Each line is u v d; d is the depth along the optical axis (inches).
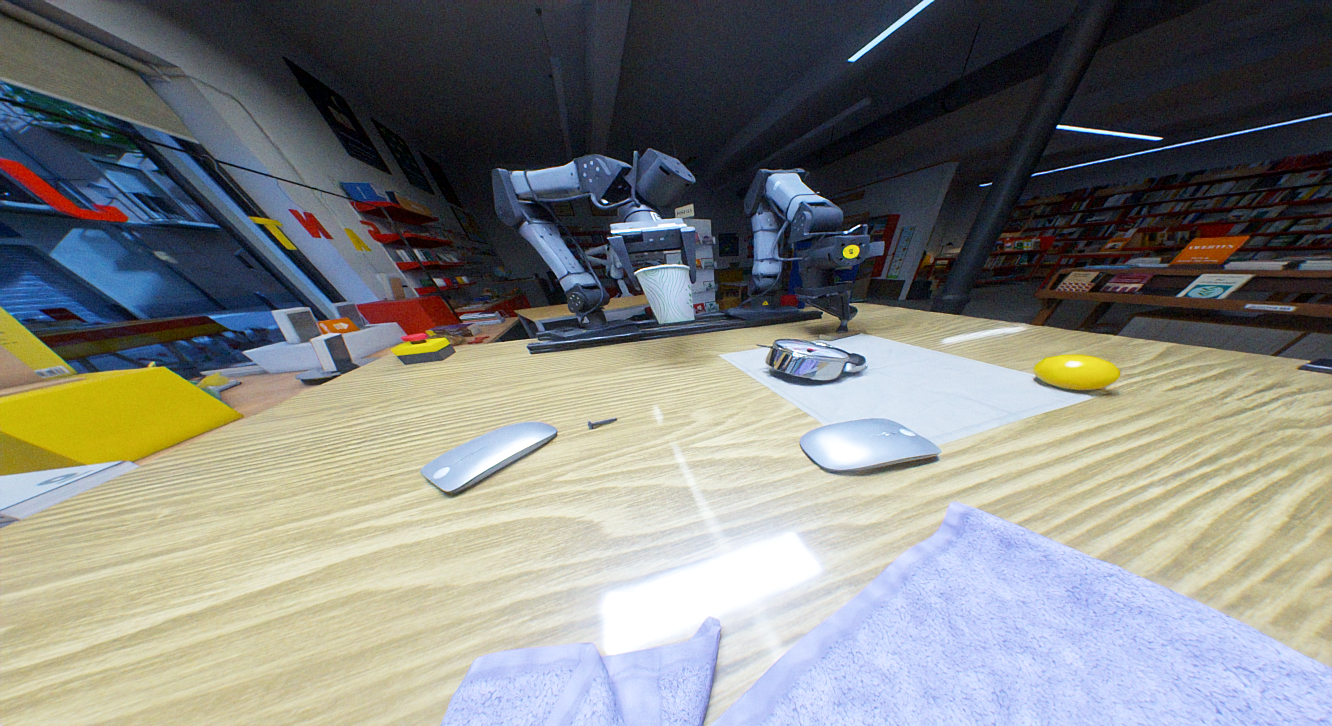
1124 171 211.60
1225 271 55.90
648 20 80.10
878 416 12.06
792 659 4.86
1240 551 6.27
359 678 4.99
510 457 10.00
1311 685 3.41
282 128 67.38
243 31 65.77
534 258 217.37
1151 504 7.48
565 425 12.66
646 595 6.02
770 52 95.09
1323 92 143.02
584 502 8.47
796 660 4.85
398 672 5.04
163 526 8.39
